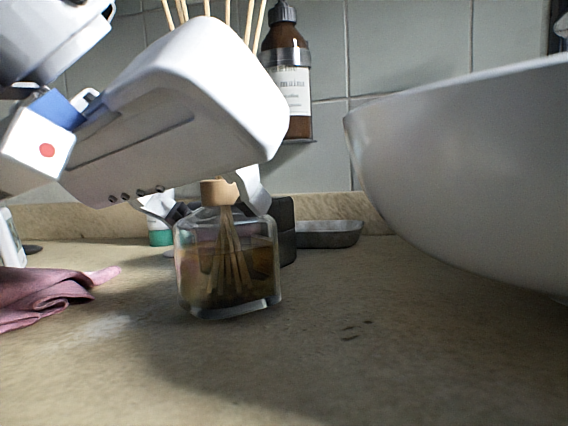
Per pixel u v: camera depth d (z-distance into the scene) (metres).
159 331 0.293
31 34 0.216
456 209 0.209
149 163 0.281
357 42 0.592
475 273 0.247
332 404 0.194
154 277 0.440
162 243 0.612
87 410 0.204
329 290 0.359
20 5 0.211
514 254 0.203
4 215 0.479
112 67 0.697
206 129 0.239
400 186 0.238
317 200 0.613
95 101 0.274
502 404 0.189
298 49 0.547
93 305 0.361
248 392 0.208
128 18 0.679
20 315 0.317
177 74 0.208
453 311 0.298
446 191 0.208
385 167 0.244
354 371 0.222
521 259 0.202
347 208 0.603
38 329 0.315
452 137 0.194
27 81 0.239
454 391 0.200
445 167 0.203
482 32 0.551
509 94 0.170
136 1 0.671
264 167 0.649
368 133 0.250
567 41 0.457
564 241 0.181
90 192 0.336
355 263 0.446
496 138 0.179
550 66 0.159
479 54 0.554
